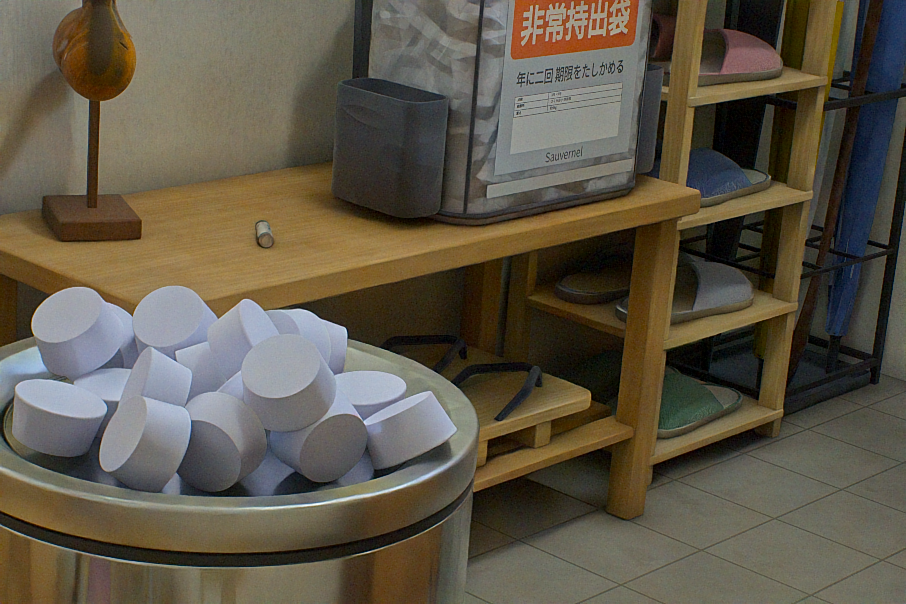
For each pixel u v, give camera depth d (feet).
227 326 3.651
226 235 6.948
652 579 7.908
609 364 9.364
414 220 7.330
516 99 7.266
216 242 6.856
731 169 8.872
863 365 10.247
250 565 3.309
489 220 7.335
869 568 8.168
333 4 7.917
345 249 6.897
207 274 6.494
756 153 9.765
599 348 9.839
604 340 9.853
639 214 7.840
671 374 9.253
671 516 8.527
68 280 6.382
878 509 8.779
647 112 8.025
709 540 8.316
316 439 3.492
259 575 3.317
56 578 3.345
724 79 8.639
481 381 8.344
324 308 8.329
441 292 8.853
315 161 8.069
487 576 7.817
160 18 7.297
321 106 8.014
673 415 9.021
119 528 3.280
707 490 8.837
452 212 7.275
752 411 9.440
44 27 6.931
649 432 8.386
